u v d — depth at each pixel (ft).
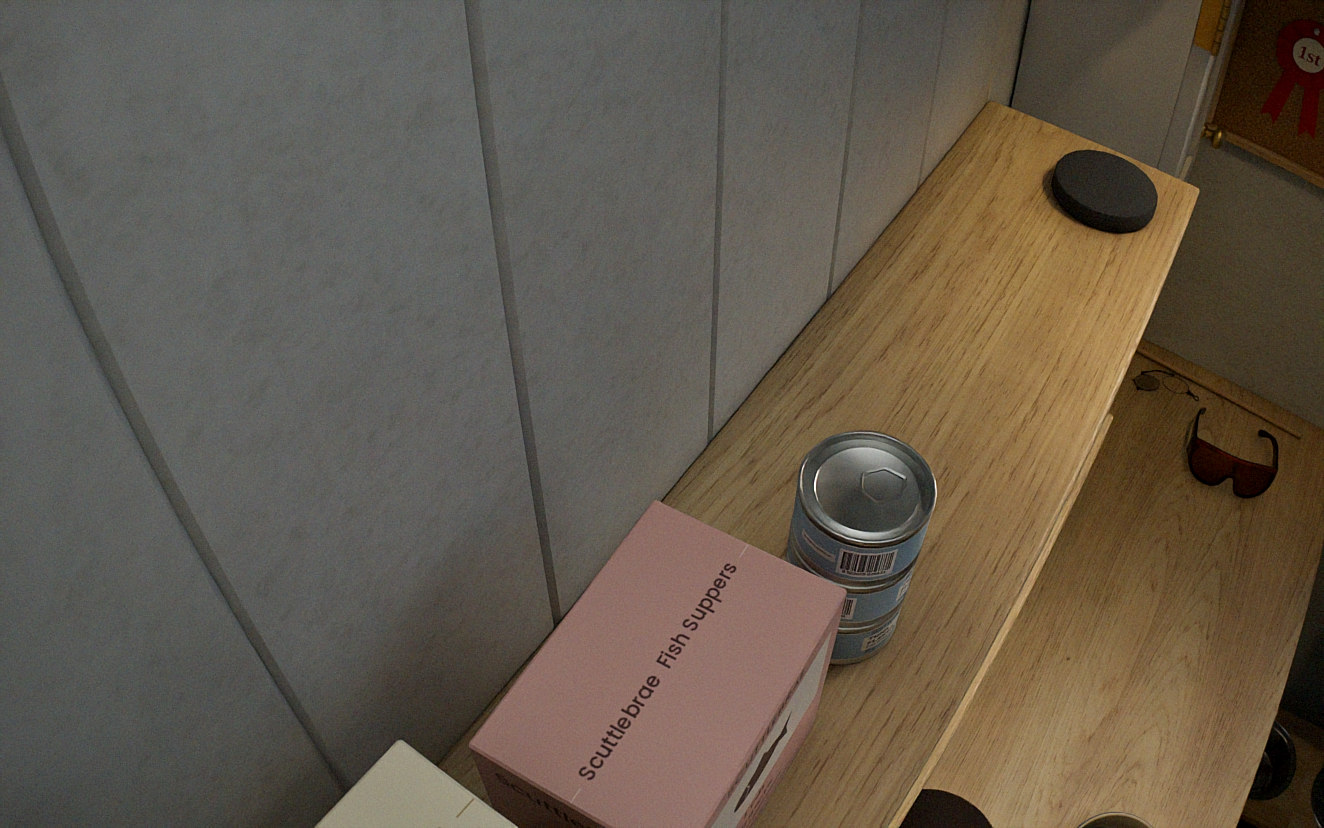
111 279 0.844
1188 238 5.137
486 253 1.315
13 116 0.690
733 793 1.377
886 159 2.497
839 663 1.917
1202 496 4.973
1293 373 5.187
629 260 1.636
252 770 1.320
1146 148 3.176
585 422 1.740
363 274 1.136
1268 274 4.946
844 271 2.572
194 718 1.173
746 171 1.859
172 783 1.177
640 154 1.528
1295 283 4.868
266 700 1.290
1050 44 3.154
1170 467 5.098
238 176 0.925
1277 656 4.350
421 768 1.066
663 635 1.468
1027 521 2.120
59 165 0.748
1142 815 3.910
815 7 1.813
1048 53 3.180
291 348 1.086
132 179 0.820
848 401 2.334
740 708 1.394
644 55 1.421
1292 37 4.061
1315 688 6.404
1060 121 3.312
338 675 1.416
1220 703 4.221
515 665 1.907
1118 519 4.900
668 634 1.469
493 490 1.578
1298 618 4.474
